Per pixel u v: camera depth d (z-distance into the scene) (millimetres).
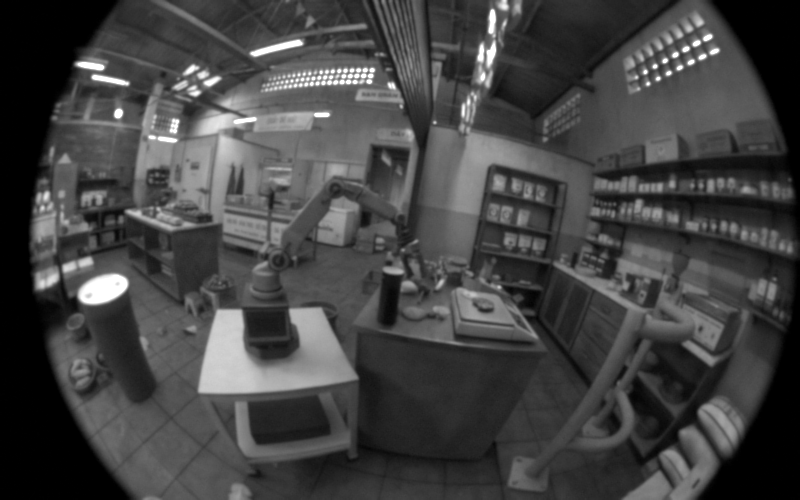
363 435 865
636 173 1652
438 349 741
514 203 2782
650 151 1290
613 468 553
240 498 334
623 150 1700
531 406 1294
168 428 441
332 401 996
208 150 3392
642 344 847
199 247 1725
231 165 4049
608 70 1903
